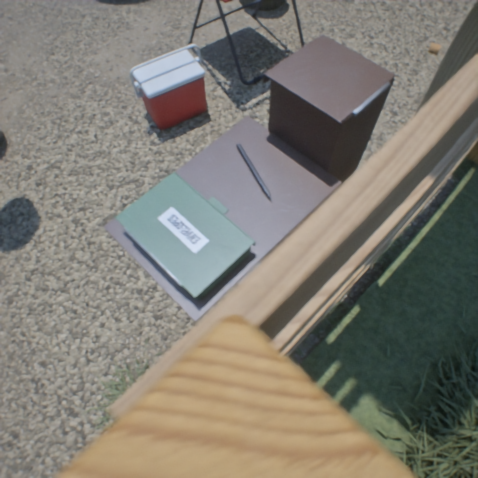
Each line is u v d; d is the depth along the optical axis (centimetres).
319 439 8.8
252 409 9.1
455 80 25.8
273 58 211.7
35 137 190.6
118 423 9.2
